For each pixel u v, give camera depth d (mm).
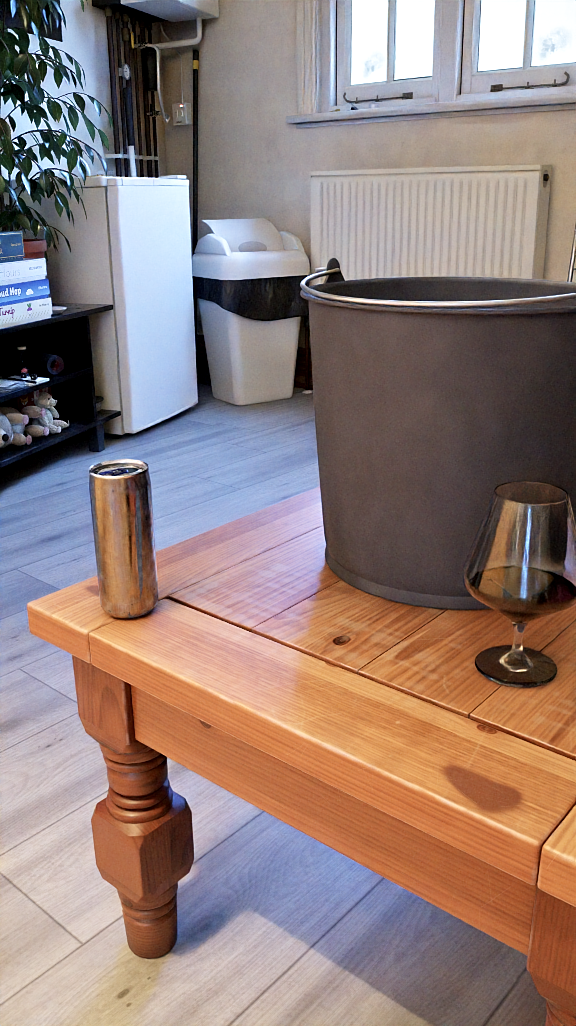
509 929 574
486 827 520
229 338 3301
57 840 1108
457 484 730
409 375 707
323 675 680
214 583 841
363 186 3145
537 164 2703
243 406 3396
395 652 710
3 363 2769
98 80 3347
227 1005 875
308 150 3384
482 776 558
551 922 539
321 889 1025
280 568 873
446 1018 857
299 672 684
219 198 3754
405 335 696
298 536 959
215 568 877
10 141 2324
